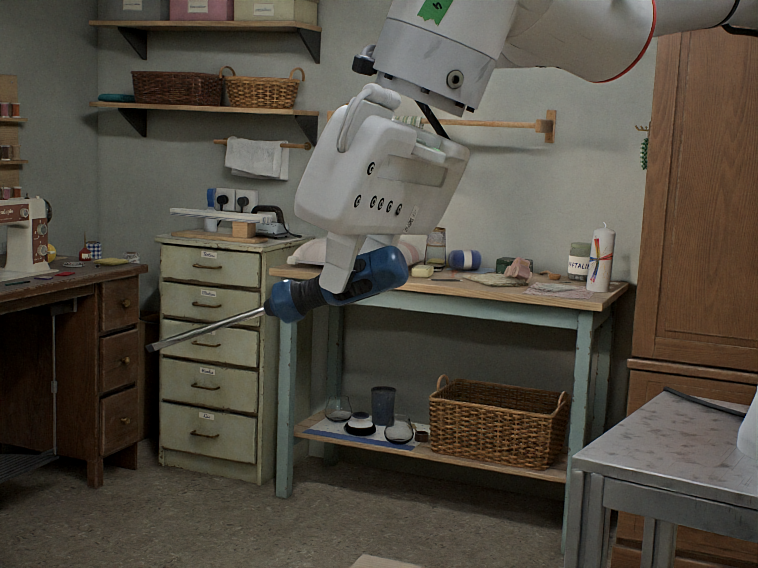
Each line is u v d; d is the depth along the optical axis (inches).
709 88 107.39
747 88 105.96
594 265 123.30
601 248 122.63
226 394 140.98
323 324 151.44
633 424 52.17
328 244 26.38
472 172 139.42
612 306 131.81
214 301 139.66
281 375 134.91
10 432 142.26
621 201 132.26
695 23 37.16
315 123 146.41
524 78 134.92
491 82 136.70
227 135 153.31
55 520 126.89
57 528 124.51
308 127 144.48
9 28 142.15
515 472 126.14
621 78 130.15
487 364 142.39
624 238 132.76
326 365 152.19
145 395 158.42
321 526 128.56
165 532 124.70
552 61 28.71
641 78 129.20
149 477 143.15
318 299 27.82
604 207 133.20
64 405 137.88
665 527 58.54
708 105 107.66
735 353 109.99
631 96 129.98
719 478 44.53
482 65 25.80
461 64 25.41
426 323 145.08
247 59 150.27
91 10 157.75
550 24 26.80
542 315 120.55
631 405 115.09
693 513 44.21
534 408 136.61
